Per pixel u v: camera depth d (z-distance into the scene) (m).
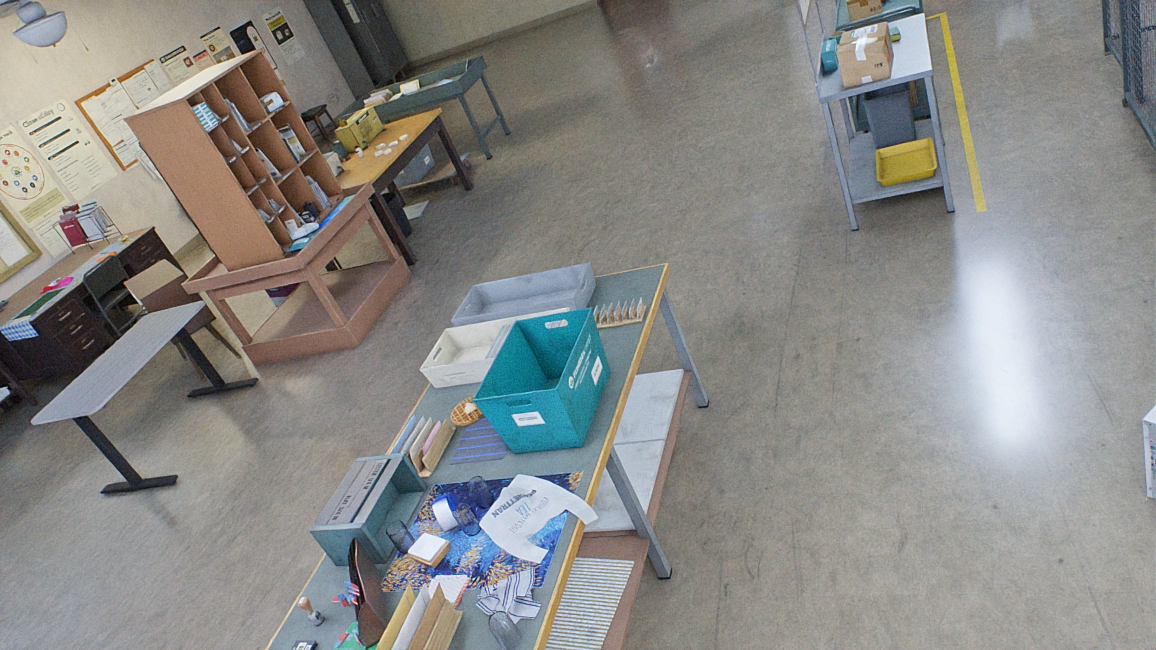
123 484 5.797
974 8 7.255
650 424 3.874
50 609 4.945
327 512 2.956
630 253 5.910
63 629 4.733
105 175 9.283
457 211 7.879
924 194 5.124
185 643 4.245
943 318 4.136
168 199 9.970
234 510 5.084
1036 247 4.320
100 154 9.267
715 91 7.953
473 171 8.667
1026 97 5.641
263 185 6.151
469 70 8.579
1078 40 6.040
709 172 6.525
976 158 5.242
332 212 6.595
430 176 8.610
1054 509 3.066
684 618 3.266
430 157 8.838
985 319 4.020
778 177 6.024
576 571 3.329
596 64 10.276
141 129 5.741
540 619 2.452
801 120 6.684
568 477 2.919
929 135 5.273
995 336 3.902
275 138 6.254
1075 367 3.575
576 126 8.627
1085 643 2.647
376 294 6.584
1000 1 7.168
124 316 8.333
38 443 7.032
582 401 3.058
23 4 4.962
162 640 4.332
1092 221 4.325
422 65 14.271
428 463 3.222
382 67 13.234
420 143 7.570
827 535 3.337
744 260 5.269
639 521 3.288
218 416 6.206
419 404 3.684
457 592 2.644
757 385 4.239
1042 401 3.490
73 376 8.051
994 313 4.031
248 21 11.570
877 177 4.969
